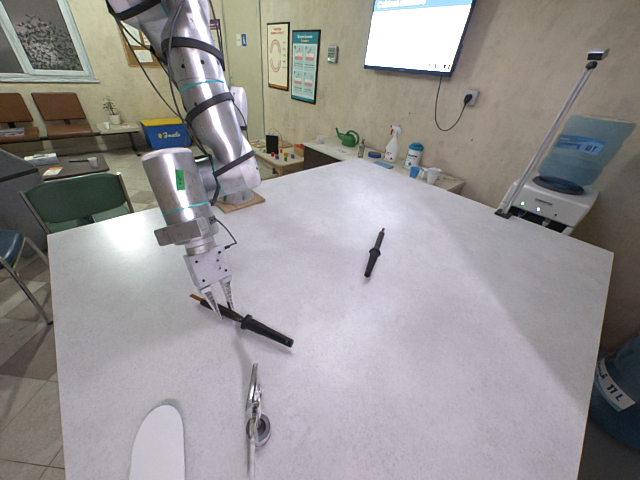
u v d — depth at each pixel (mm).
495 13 1430
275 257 814
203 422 441
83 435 415
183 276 720
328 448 423
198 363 523
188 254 548
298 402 476
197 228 493
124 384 481
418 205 1191
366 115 2289
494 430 460
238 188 617
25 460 1036
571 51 1265
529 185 1286
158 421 421
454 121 1764
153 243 831
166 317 607
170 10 495
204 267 554
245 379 503
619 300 1424
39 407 1187
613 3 1130
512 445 443
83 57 3511
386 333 611
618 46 1156
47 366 1338
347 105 2413
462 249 921
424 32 1662
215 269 571
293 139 3222
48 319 1520
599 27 1179
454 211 1165
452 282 774
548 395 517
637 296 1366
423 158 2017
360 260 831
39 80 3280
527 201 1288
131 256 773
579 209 1152
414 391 506
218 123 547
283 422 448
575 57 1262
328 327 614
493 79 1530
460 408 486
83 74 3588
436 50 1644
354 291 716
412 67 1789
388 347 581
